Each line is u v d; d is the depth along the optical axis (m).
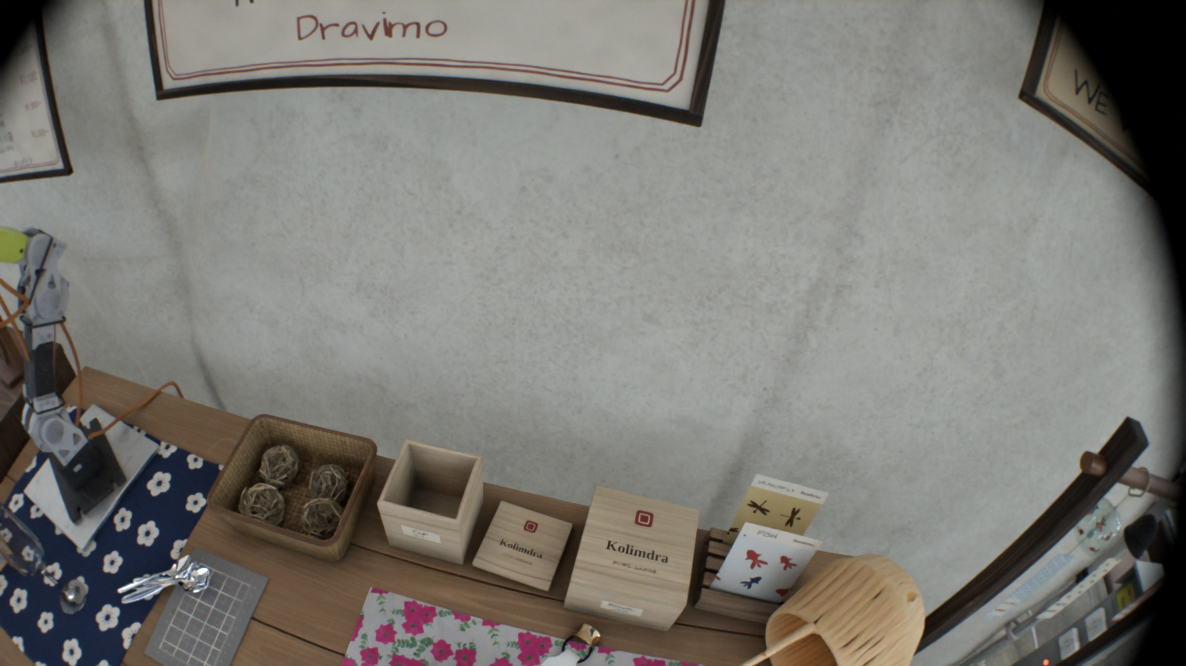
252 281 0.832
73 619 0.565
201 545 0.689
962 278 0.548
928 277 0.561
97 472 0.712
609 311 0.713
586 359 0.781
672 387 0.771
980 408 0.670
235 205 0.714
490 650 0.647
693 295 0.659
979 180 0.456
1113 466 0.345
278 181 0.686
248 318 0.893
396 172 0.625
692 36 0.391
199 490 0.748
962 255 0.527
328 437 0.763
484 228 0.660
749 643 0.669
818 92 0.447
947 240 0.520
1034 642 1.248
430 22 0.423
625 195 0.597
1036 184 0.429
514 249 0.678
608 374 0.788
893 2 0.368
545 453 0.945
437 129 0.572
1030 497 0.760
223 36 0.444
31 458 0.728
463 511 0.660
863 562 0.577
